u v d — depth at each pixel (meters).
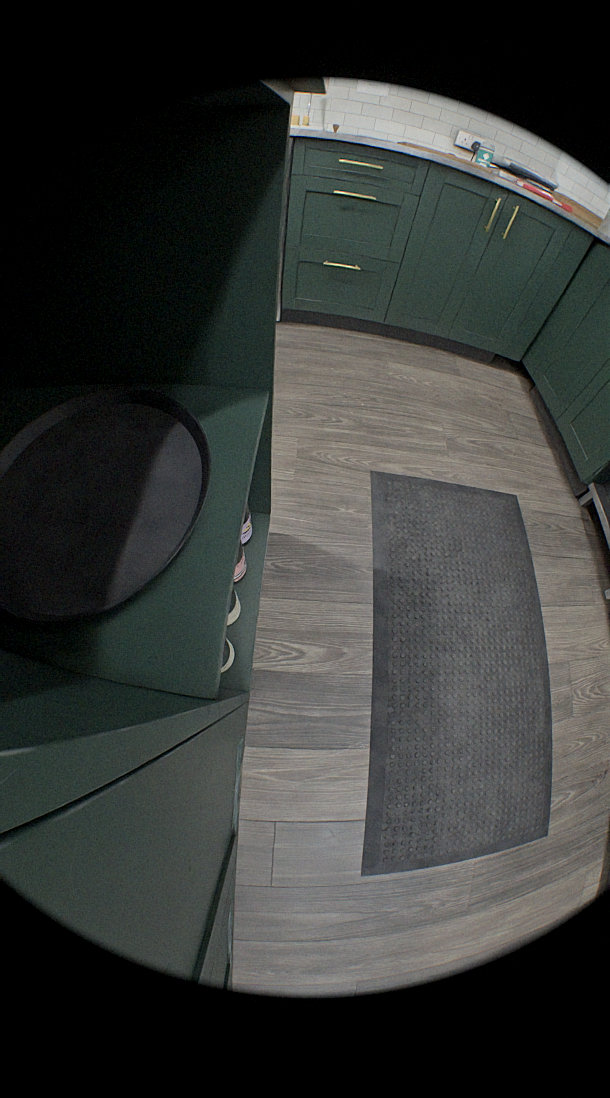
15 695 0.085
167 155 0.173
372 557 0.940
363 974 0.391
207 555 0.349
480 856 0.577
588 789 0.657
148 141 0.155
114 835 0.071
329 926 0.477
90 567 0.322
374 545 0.954
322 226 0.983
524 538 1.030
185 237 0.263
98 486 0.367
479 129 0.707
